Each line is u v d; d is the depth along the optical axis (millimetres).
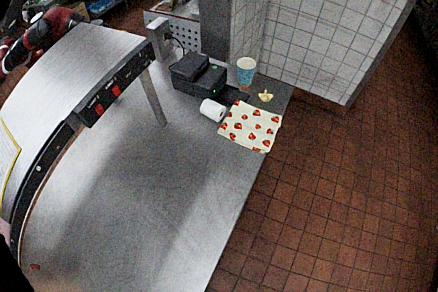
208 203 683
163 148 770
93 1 2527
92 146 728
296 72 1942
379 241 1477
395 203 1673
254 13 1315
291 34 1653
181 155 765
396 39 3390
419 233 1520
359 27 1378
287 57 1849
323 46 1626
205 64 873
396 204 1668
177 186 700
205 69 889
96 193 635
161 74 974
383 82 2575
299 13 1483
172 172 725
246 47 1465
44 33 469
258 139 830
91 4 2469
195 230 629
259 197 1604
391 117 2242
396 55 3046
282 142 1896
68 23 570
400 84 2621
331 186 1714
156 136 793
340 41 1531
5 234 147
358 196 1685
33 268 375
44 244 471
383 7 1188
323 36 1557
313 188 1690
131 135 780
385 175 1822
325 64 1751
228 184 729
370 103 2315
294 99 2191
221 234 633
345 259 1389
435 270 1306
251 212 1534
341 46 1560
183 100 903
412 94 2548
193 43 1381
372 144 2000
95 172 675
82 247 521
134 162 723
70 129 347
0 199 202
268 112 906
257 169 772
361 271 1338
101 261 514
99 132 766
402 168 1884
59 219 547
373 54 1492
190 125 839
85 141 734
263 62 1997
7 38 431
